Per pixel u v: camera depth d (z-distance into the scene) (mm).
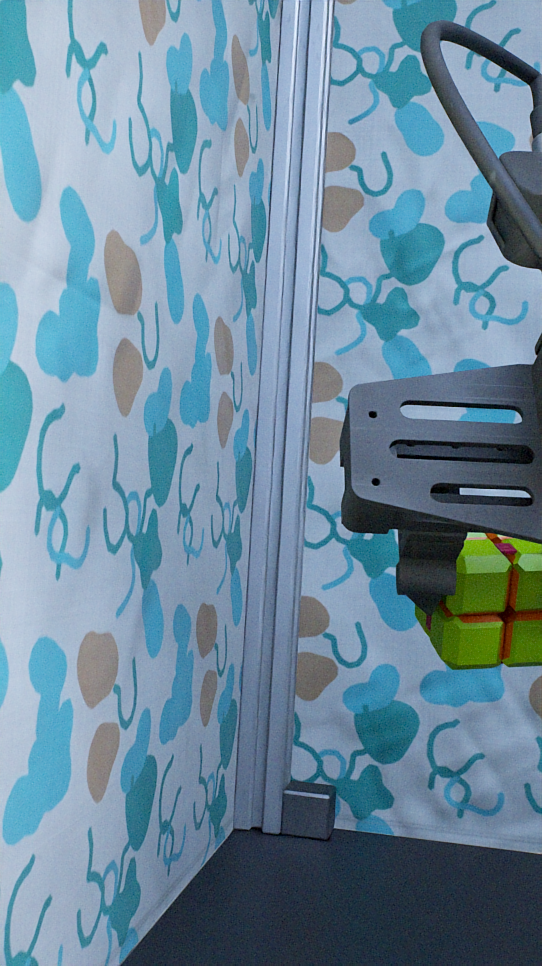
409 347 627
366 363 632
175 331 450
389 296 631
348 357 635
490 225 347
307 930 463
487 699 606
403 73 637
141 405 410
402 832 613
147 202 406
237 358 562
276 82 623
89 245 350
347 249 638
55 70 317
